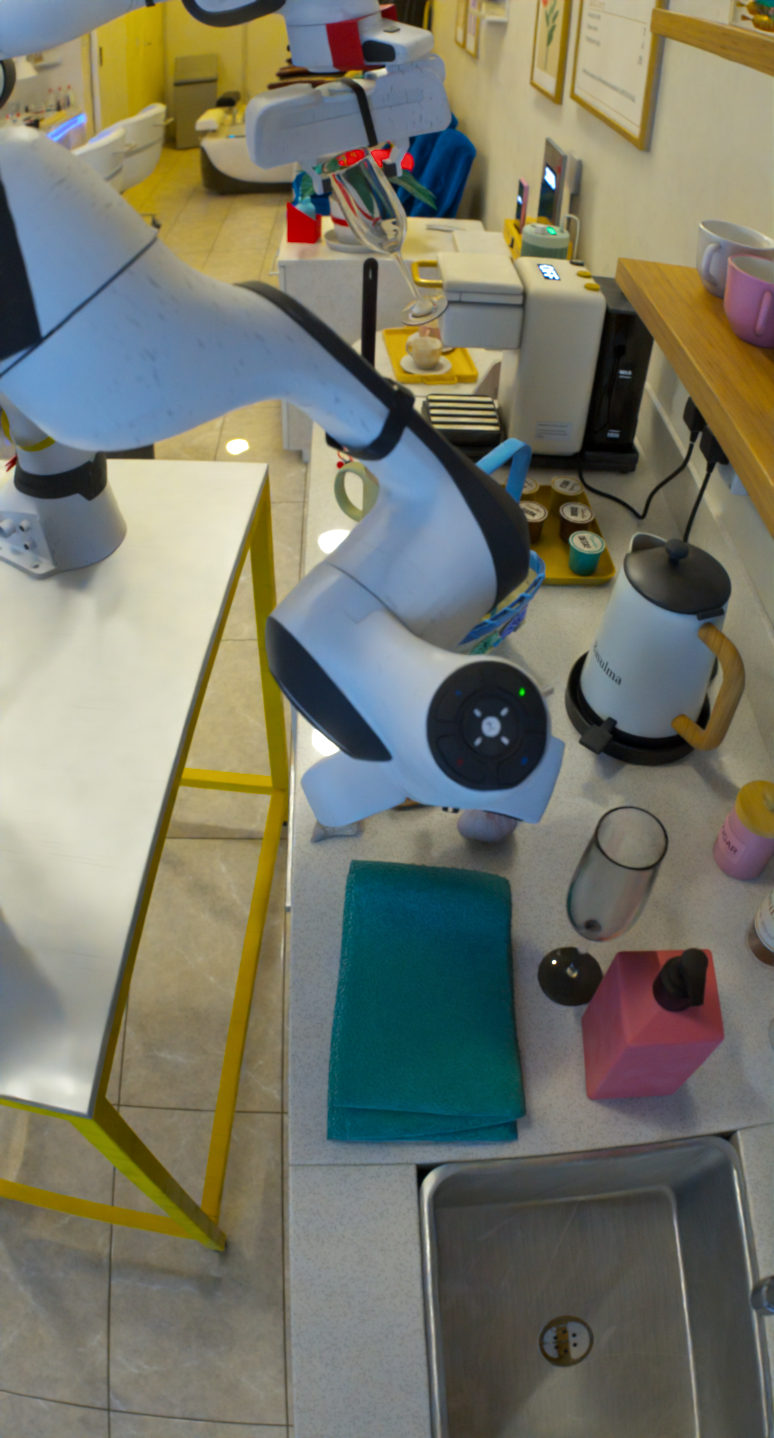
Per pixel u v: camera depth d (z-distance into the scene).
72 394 0.378
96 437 0.403
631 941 0.783
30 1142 1.423
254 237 4.426
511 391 1.207
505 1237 0.724
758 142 0.824
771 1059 0.703
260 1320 1.245
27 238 0.330
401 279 2.378
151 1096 1.513
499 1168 0.641
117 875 0.832
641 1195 0.750
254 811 1.955
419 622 0.516
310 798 0.698
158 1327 1.217
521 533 0.532
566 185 1.651
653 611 0.809
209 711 2.139
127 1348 1.182
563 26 1.500
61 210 0.334
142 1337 1.200
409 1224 0.609
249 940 1.601
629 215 1.319
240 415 3.059
